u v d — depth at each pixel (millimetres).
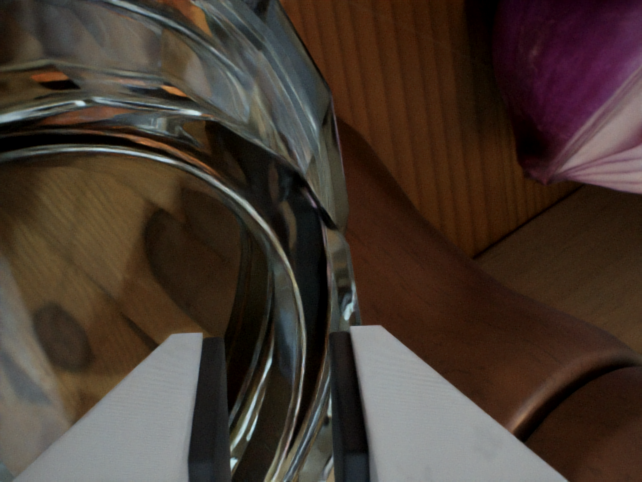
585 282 442
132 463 122
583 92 369
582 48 366
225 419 155
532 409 307
